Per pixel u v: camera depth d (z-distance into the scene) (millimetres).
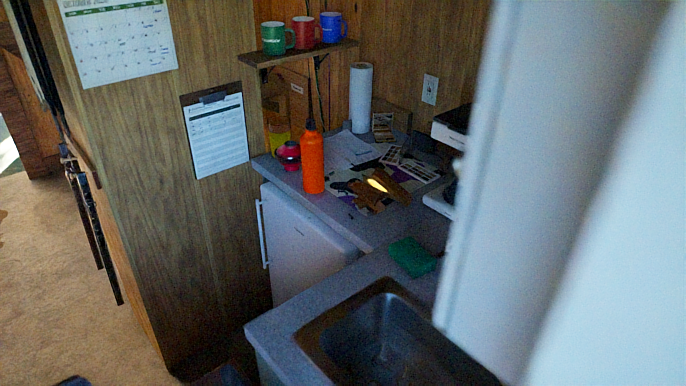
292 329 1024
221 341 2068
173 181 1541
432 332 1047
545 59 285
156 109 1389
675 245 144
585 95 274
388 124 1867
